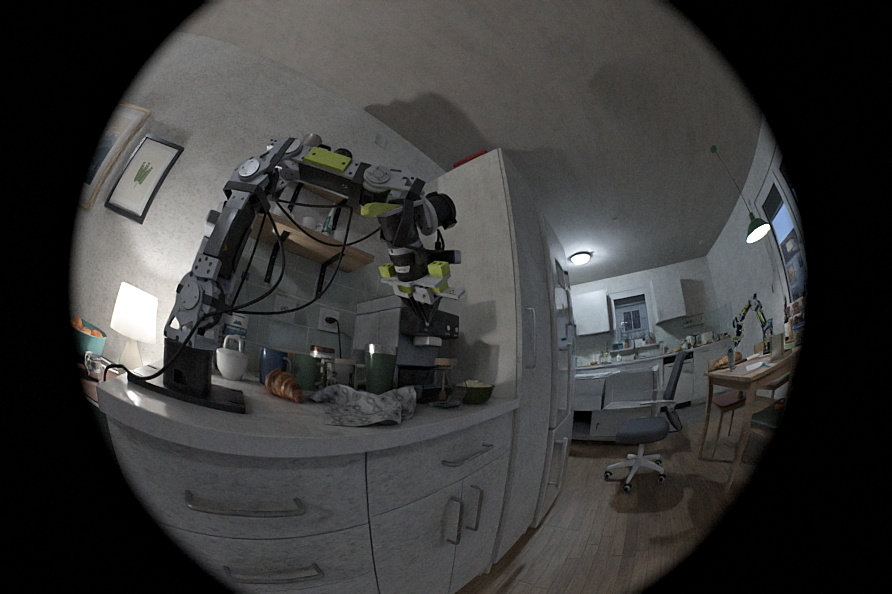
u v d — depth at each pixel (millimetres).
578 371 2882
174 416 98
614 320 3395
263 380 453
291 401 370
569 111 1056
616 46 471
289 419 260
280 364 491
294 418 272
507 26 597
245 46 444
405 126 1345
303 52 673
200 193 491
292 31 502
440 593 232
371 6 484
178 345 168
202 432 116
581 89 867
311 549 144
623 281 3425
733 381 426
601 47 529
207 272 218
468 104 1156
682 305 2299
